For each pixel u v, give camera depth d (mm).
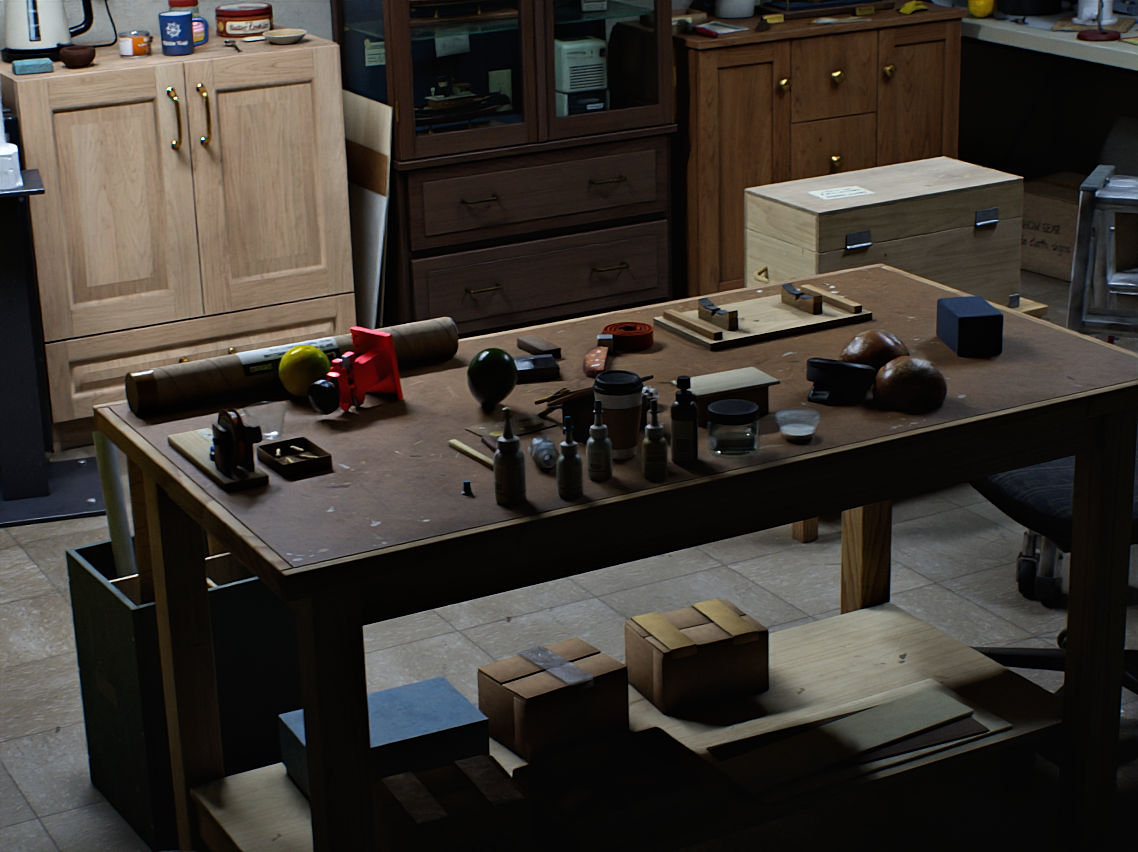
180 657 3230
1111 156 6879
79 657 3627
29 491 4985
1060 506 3490
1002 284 4771
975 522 4704
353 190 5749
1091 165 6968
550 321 5937
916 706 3428
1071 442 3177
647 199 5954
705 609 3578
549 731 3335
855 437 2945
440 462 2903
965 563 4492
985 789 3591
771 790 3211
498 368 3030
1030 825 3475
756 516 2938
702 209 6015
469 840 2984
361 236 5711
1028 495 3542
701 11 6361
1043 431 3145
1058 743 3433
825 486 2981
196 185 5281
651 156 5923
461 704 3312
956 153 6381
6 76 5077
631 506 2759
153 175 5229
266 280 5435
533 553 2784
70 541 4763
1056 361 3234
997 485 3620
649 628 3514
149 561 3377
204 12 5656
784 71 6021
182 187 5265
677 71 5992
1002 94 6971
